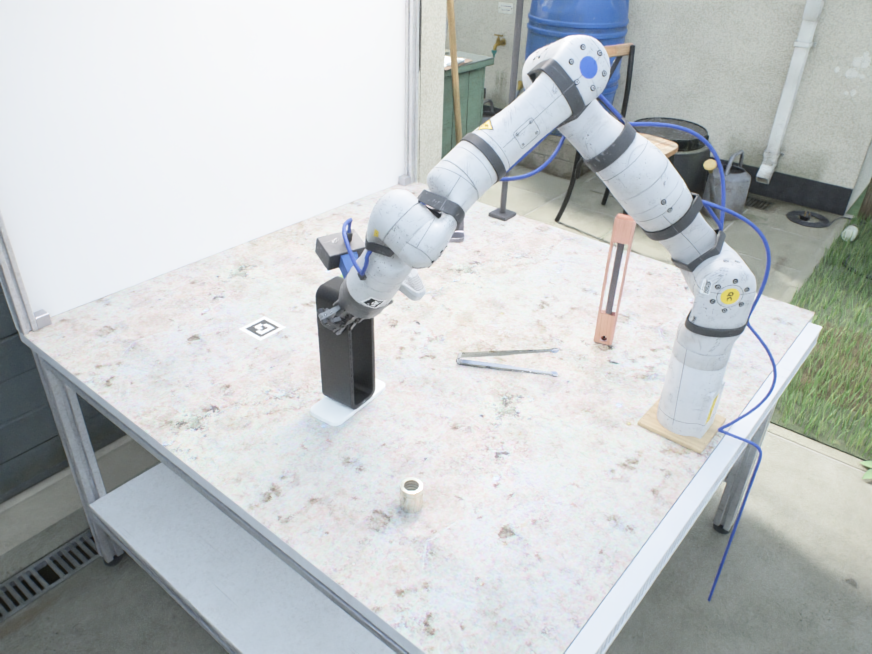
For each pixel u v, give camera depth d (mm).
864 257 3568
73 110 1411
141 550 1600
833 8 3678
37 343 1443
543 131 924
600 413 1303
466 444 1220
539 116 912
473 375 1393
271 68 1739
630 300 1668
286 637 1427
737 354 1485
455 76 2757
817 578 1878
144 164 1570
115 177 1529
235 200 1797
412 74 2096
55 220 1462
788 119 3944
